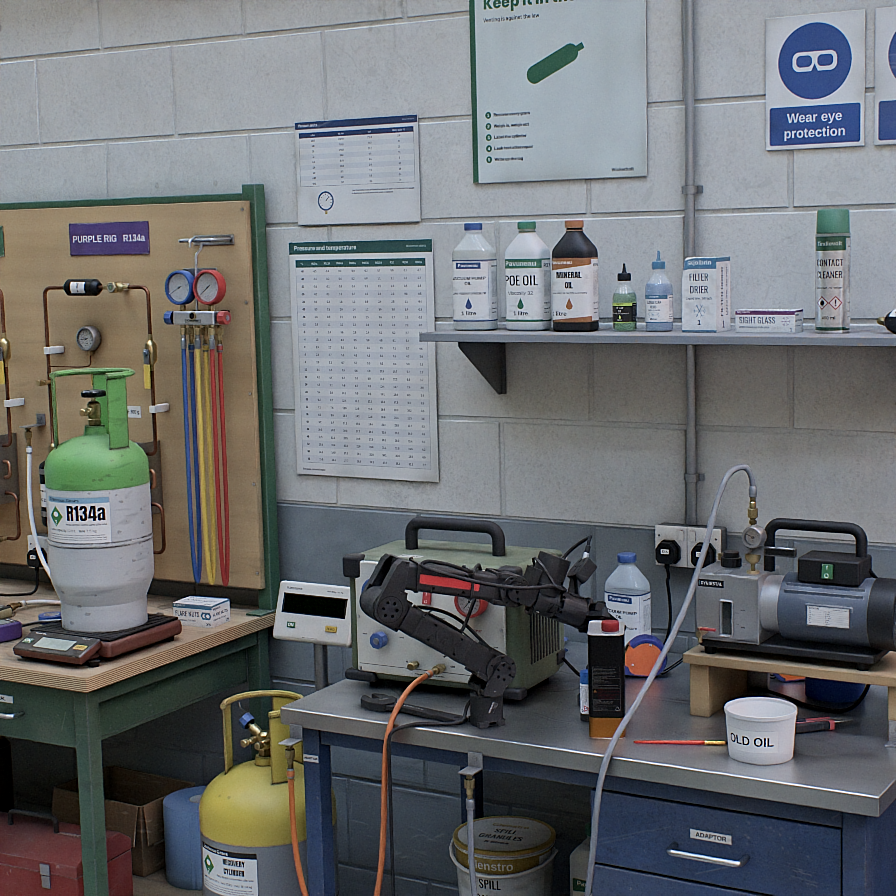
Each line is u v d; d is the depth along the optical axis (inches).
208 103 159.59
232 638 154.79
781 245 132.73
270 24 154.86
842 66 128.35
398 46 148.26
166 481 164.06
